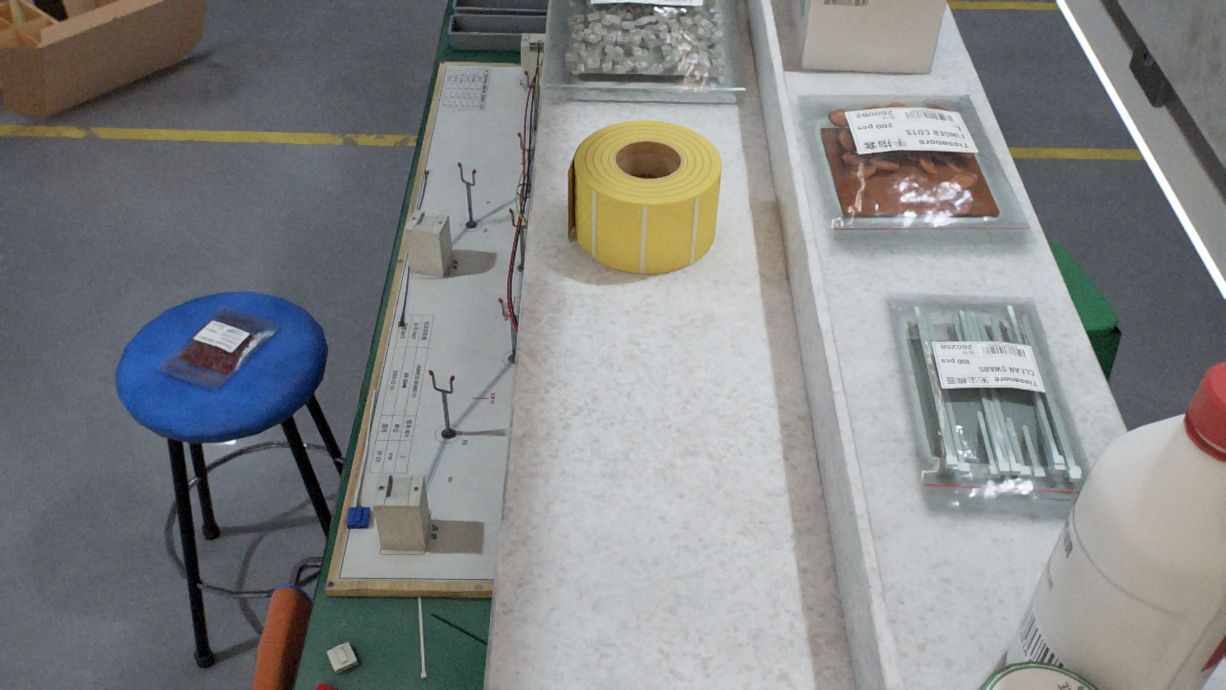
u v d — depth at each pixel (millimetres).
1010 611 558
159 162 3169
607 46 875
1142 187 3200
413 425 1398
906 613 556
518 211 1578
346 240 2949
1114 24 255
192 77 3484
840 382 596
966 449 618
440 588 1232
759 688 525
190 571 1934
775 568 573
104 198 3047
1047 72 3632
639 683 525
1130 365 2691
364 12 3799
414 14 3799
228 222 2989
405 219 1712
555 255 743
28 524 2289
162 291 2791
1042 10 3922
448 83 1958
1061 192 3175
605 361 674
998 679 466
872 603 500
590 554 576
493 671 528
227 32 3681
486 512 1306
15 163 3146
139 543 2262
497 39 2049
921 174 792
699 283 727
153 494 2349
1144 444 430
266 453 2433
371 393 1435
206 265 2864
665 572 569
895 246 759
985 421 638
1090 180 3219
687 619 550
